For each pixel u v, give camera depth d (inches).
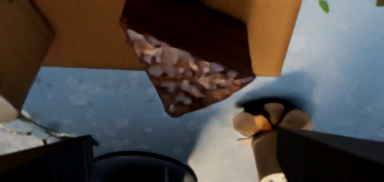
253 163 18.70
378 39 12.18
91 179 19.64
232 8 11.36
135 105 15.26
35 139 15.97
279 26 11.86
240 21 11.73
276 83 13.98
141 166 18.45
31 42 11.00
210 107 15.24
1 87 9.45
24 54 10.60
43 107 15.51
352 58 12.88
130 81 14.11
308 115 14.29
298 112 14.13
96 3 11.34
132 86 14.33
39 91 14.71
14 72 10.07
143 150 18.00
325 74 13.54
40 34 11.49
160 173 18.97
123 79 14.03
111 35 12.32
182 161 18.75
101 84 14.28
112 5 11.39
